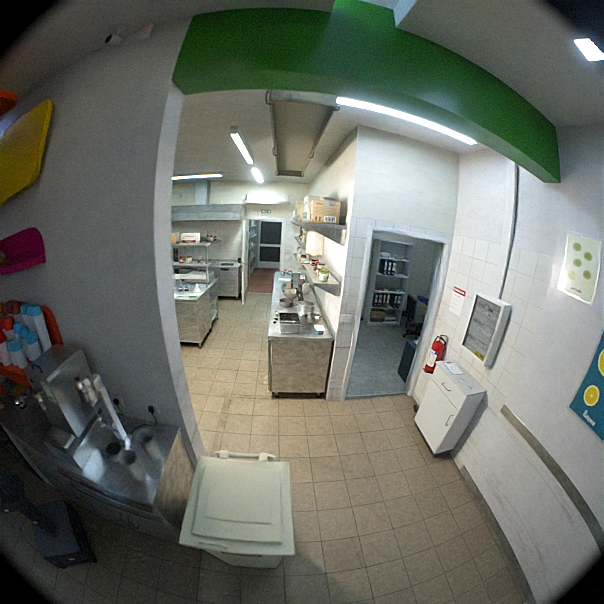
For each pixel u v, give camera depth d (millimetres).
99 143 683
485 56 510
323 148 2831
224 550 610
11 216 667
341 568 1008
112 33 353
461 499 1444
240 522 751
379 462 2027
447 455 2006
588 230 714
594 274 706
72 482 710
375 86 727
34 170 563
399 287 5372
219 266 5913
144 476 827
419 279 5380
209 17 495
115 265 897
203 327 3892
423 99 737
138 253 893
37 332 809
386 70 684
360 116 1702
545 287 1167
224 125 2033
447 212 2252
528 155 816
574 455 615
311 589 836
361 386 3257
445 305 2502
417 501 1538
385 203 2193
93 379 833
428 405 2254
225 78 706
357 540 1244
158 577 683
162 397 1156
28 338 725
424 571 853
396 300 5221
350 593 785
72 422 762
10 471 650
